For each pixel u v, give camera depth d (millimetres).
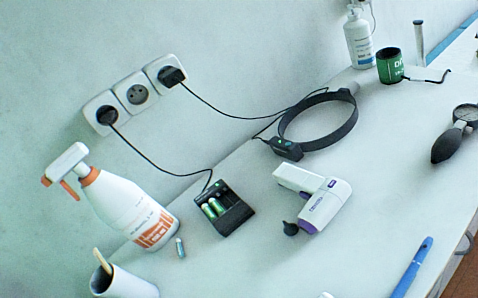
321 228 383
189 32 454
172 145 489
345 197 420
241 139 631
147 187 457
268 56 626
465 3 1601
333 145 550
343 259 352
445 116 568
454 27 1546
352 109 641
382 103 641
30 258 246
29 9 209
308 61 735
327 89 723
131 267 353
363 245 366
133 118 410
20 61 220
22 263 231
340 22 786
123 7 338
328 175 487
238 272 347
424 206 404
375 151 518
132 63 383
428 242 342
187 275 344
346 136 566
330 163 511
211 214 413
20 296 213
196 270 352
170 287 325
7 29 189
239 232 407
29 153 255
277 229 406
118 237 411
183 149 511
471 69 1076
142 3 363
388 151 513
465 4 1605
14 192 232
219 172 533
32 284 240
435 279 310
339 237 382
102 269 263
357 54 759
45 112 272
